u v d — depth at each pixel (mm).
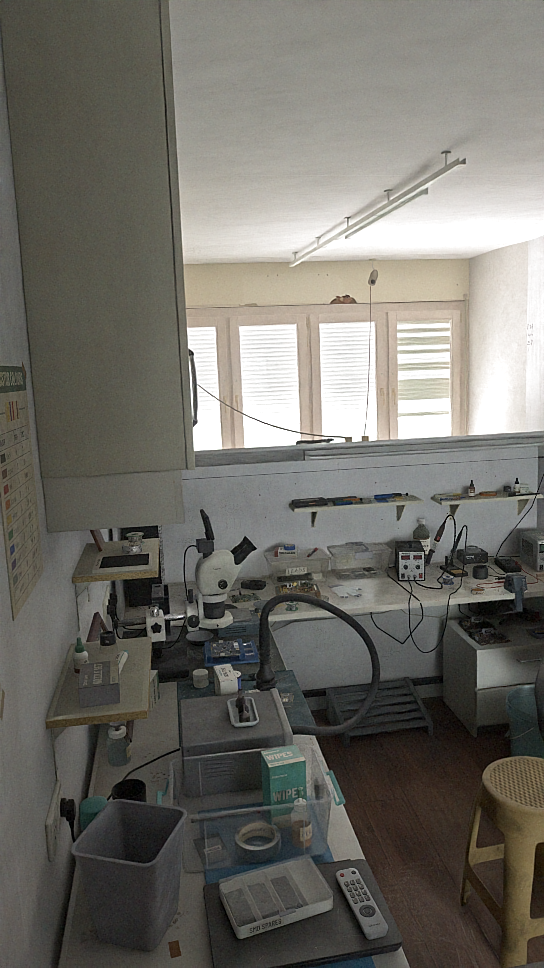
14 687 1166
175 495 1580
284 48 1965
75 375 1497
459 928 2247
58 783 1456
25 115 1404
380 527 3609
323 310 6325
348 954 1226
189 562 3493
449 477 3621
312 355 6354
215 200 3764
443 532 3422
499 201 4057
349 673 3713
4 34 1375
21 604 1247
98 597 2477
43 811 1324
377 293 6334
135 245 1473
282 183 3463
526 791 2134
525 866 2035
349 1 1717
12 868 1071
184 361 1526
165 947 1290
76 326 1482
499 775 2222
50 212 1439
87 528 1563
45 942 1260
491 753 3239
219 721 1812
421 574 3333
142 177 1454
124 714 1411
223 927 1293
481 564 3588
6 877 1034
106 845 1370
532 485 3695
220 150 2886
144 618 2489
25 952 1112
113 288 1480
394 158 3102
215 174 3248
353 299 6354
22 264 1447
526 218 4599
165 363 1520
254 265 6140
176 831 1304
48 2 1377
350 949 1232
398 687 3717
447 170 3001
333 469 3525
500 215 4469
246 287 6159
